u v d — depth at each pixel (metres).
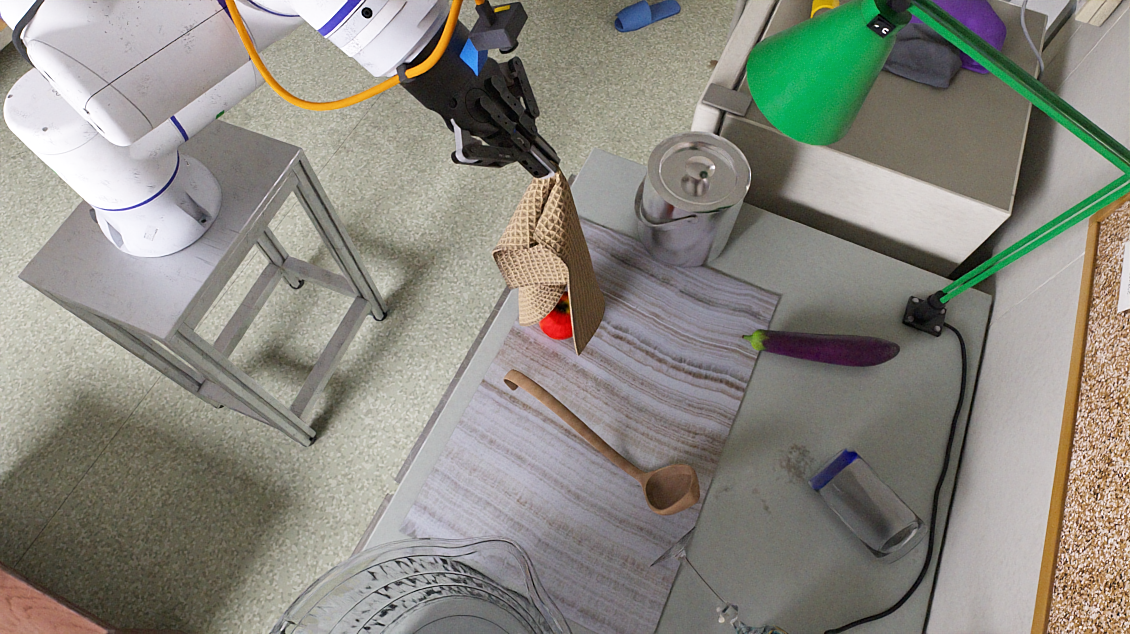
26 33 0.509
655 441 0.950
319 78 2.230
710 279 1.067
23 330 1.813
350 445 1.675
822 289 1.062
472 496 0.915
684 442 0.949
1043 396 0.806
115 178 0.977
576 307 0.825
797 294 1.058
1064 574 0.617
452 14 0.488
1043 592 0.628
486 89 0.602
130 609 1.502
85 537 1.572
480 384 0.987
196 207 1.126
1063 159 1.020
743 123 1.066
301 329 1.817
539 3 2.394
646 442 0.949
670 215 0.968
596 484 0.922
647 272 1.072
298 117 2.153
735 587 0.865
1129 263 0.704
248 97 2.192
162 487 1.626
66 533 1.575
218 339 1.653
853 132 1.051
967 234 1.052
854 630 0.842
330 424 1.699
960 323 1.036
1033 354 0.871
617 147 2.100
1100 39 1.060
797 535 0.894
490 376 0.993
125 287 1.096
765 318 1.036
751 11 1.174
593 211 1.127
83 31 0.500
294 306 1.848
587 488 0.920
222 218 1.157
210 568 1.543
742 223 1.117
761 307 1.045
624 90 2.207
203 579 1.532
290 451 1.667
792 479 0.928
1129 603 0.527
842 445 0.949
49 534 1.574
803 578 0.870
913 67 1.100
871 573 0.873
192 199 1.111
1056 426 0.753
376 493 1.622
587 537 0.891
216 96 1.026
